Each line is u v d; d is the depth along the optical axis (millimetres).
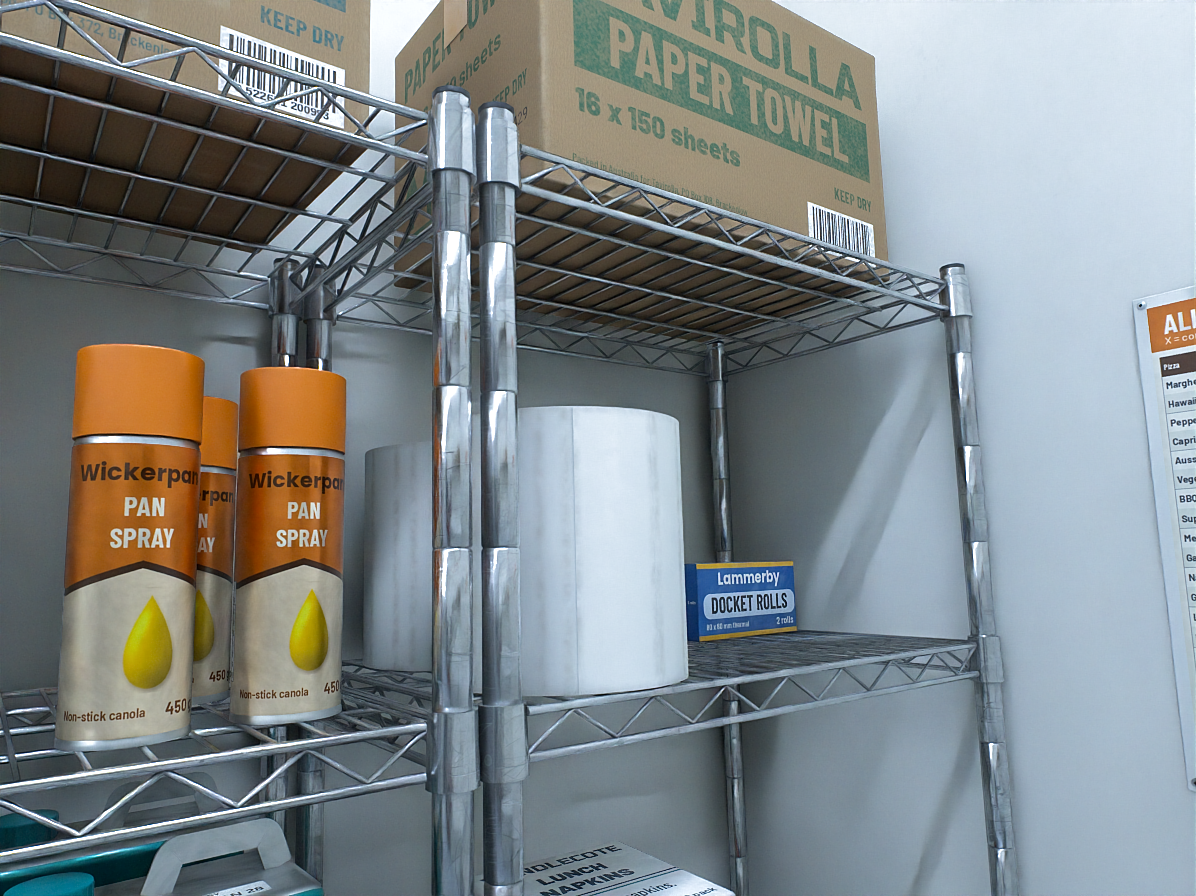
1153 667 760
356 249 676
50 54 413
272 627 497
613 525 589
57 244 723
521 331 1037
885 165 1023
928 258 968
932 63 979
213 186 634
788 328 1132
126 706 435
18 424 716
